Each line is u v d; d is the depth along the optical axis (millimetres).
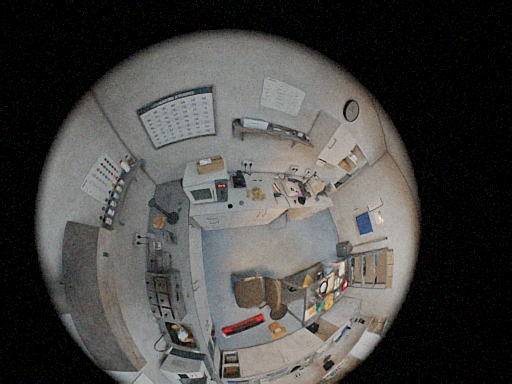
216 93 307
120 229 564
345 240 1574
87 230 121
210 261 1752
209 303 1475
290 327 1158
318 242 1848
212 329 1103
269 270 1693
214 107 424
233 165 1153
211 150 894
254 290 1181
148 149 642
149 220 1040
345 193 1403
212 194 948
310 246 1824
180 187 1194
